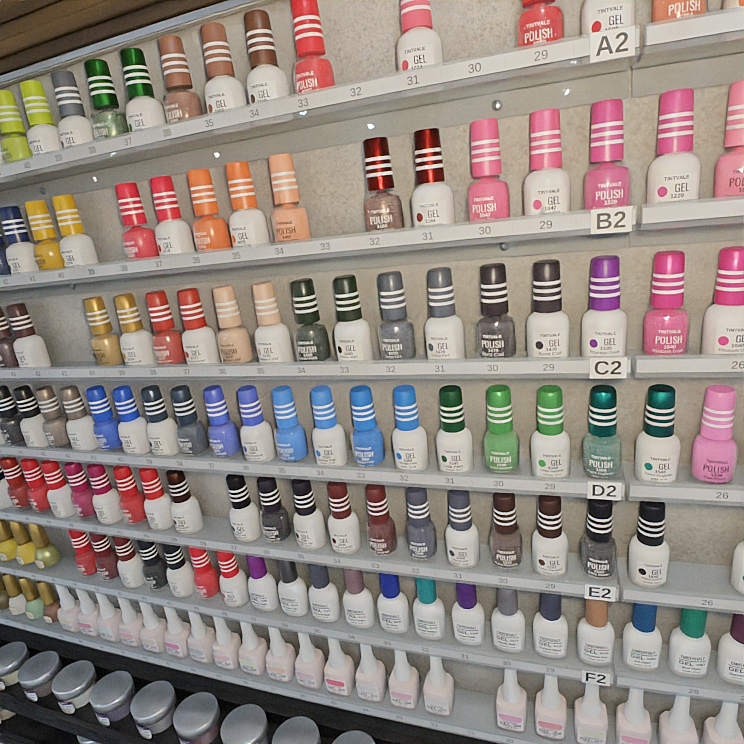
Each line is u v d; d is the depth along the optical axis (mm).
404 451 410
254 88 344
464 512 421
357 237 347
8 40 410
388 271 400
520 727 480
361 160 376
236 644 596
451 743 556
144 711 616
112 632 651
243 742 565
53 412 543
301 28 326
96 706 631
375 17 339
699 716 457
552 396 362
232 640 598
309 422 475
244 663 580
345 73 357
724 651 393
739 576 367
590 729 453
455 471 401
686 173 285
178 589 570
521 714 475
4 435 569
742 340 305
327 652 584
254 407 454
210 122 350
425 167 333
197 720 597
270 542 494
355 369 383
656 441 349
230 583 542
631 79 307
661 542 378
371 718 596
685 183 287
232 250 380
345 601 498
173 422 506
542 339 344
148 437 499
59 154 398
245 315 455
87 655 736
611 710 486
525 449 417
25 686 679
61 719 649
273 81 343
